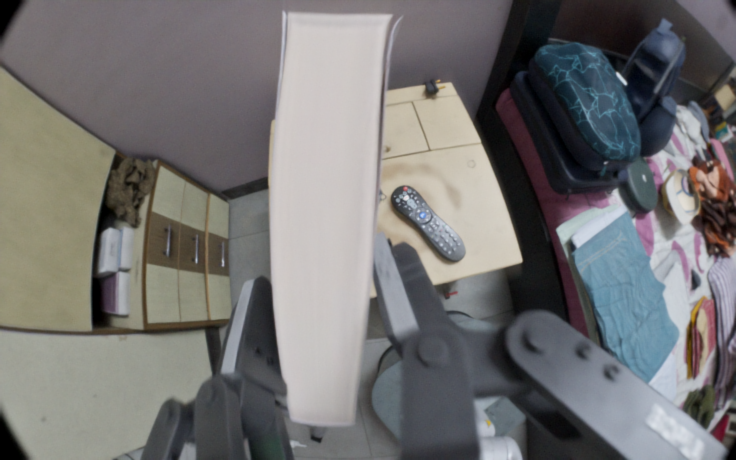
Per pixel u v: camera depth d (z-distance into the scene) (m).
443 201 0.495
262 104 0.677
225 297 0.991
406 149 0.540
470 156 0.518
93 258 0.495
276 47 0.494
